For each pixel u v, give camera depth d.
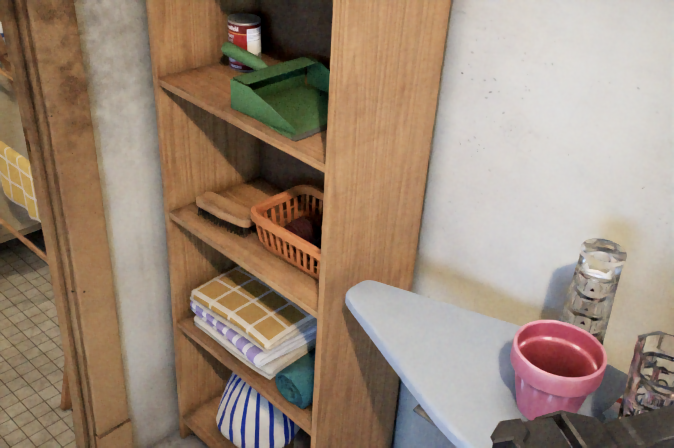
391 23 1.325
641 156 1.291
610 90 1.289
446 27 1.448
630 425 0.858
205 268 2.038
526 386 1.191
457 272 1.684
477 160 1.535
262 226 1.673
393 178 1.529
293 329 1.873
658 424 0.855
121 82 1.671
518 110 1.427
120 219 1.821
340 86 1.294
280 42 1.793
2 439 2.253
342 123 1.338
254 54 1.636
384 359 1.823
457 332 1.409
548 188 1.440
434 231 1.689
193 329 2.019
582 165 1.373
